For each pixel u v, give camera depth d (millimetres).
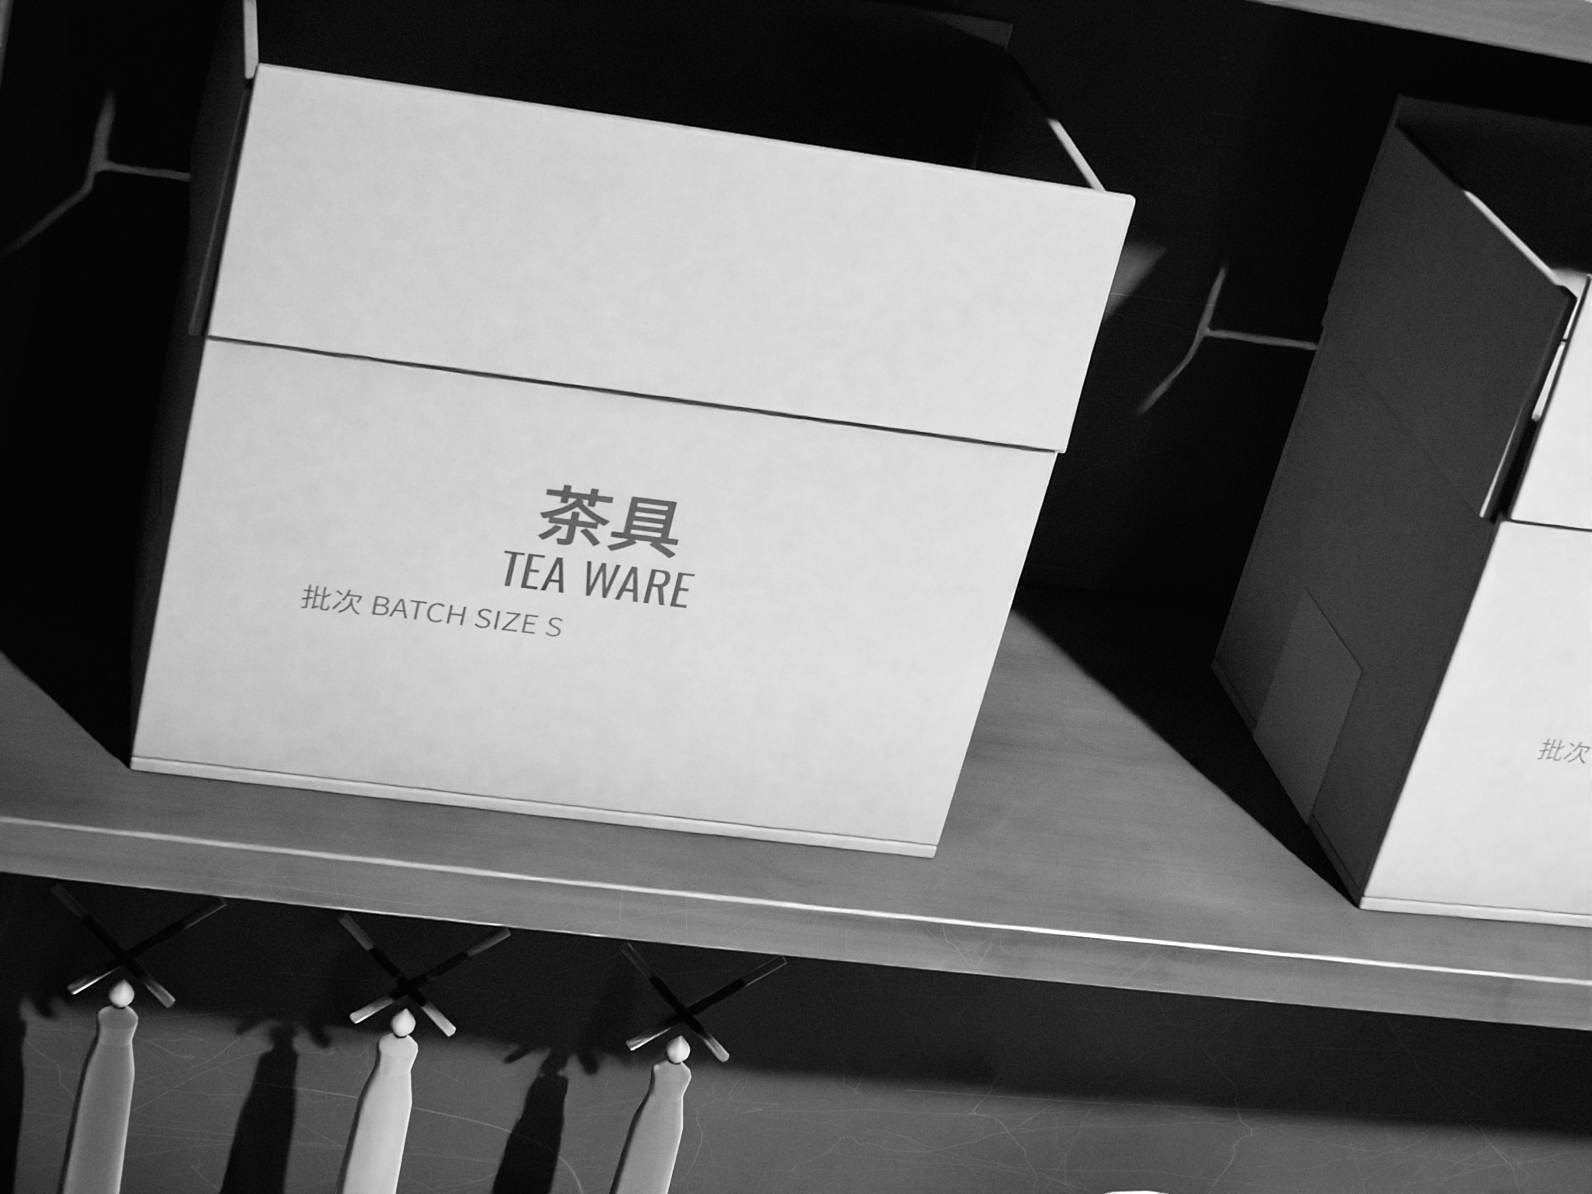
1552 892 892
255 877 800
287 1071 1072
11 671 845
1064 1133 1129
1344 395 931
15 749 812
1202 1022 1115
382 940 1054
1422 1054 1136
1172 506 1021
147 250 935
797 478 803
